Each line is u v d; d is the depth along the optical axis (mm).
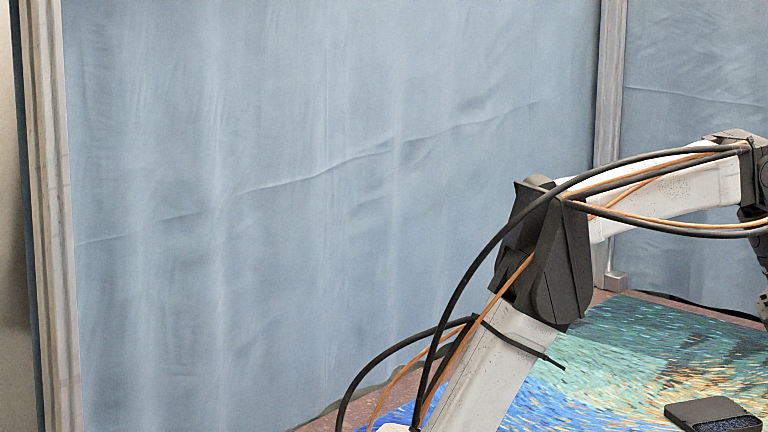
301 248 1965
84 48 1634
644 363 2236
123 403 1770
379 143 2058
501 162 2299
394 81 2059
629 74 2451
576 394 2130
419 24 2087
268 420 1995
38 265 1612
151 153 1738
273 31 1854
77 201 1670
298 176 1934
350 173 2037
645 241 2509
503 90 2264
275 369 1980
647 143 2464
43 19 1524
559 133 2407
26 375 2150
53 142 1566
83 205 1678
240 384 1944
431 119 2142
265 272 1935
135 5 1670
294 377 2006
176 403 1849
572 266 1467
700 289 2463
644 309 2444
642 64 2434
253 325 1941
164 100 1738
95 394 1750
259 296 1938
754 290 2416
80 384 1660
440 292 2256
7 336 2109
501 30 2228
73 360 1645
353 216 2060
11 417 2143
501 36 2231
